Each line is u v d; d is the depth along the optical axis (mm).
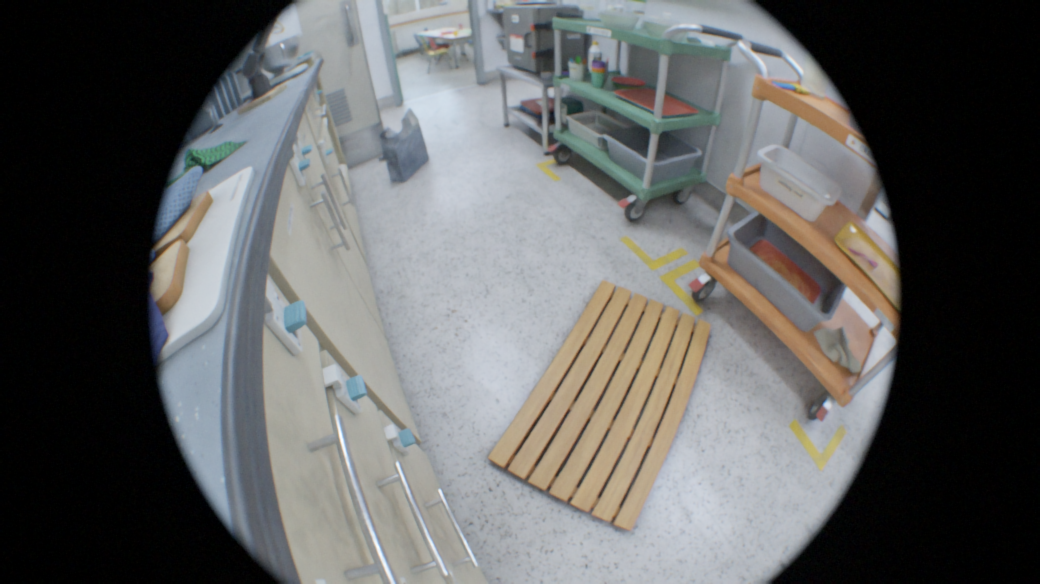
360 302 884
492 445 1006
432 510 589
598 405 1075
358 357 628
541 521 847
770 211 845
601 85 1521
